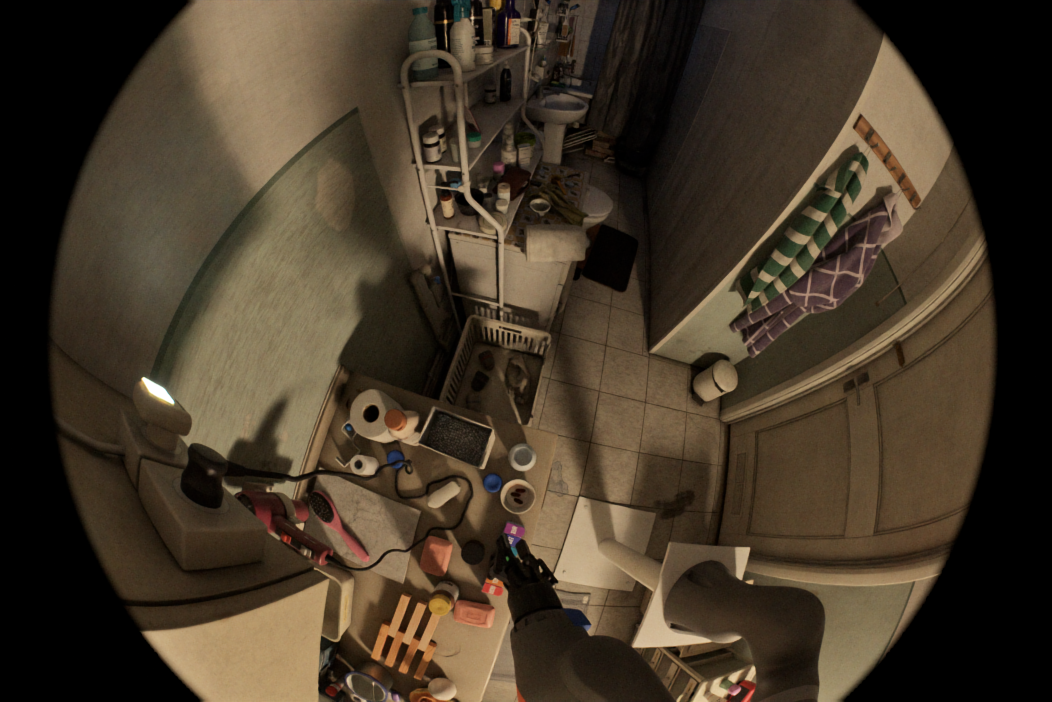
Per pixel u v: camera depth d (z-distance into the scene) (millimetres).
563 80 2295
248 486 369
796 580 554
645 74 1705
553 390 1651
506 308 1351
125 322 111
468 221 949
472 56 478
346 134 443
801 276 785
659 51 1431
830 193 471
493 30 570
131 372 126
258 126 239
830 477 689
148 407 83
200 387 267
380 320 849
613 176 2612
